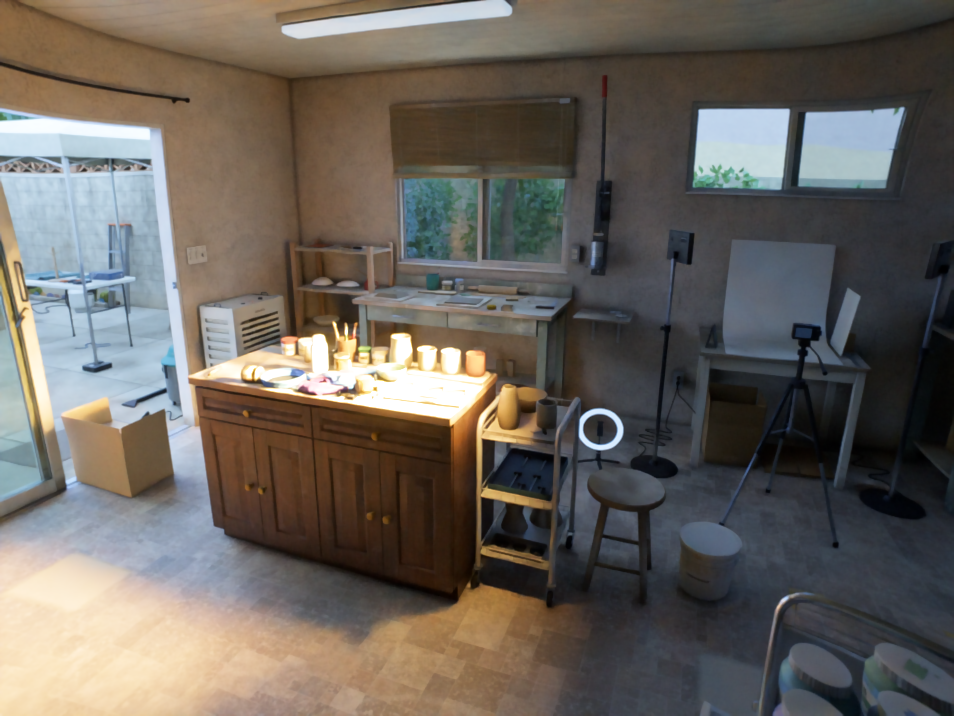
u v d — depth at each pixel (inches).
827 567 99.79
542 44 135.87
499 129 158.82
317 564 101.97
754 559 102.66
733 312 147.71
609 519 116.09
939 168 126.74
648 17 110.71
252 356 110.50
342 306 194.52
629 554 104.99
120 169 275.84
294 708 72.60
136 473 122.90
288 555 104.36
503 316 144.32
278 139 179.28
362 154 178.13
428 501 87.80
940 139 125.66
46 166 320.74
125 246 300.31
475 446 93.99
